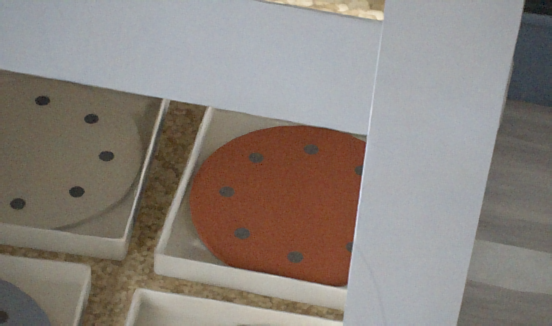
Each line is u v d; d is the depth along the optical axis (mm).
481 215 2665
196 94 438
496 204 2687
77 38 432
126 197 844
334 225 831
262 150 871
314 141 879
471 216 445
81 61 438
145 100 903
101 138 870
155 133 863
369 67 418
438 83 415
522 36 2783
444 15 399
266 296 800
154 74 436
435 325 479
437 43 406
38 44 437
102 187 841
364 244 461
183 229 829
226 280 798
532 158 2780
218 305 775
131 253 817
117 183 844
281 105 434
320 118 434
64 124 876
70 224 820
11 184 839
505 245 2616
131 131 876
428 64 411
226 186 848
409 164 436
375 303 478
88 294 789
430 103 420
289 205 840
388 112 425
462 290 466
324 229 828
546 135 2828
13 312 773
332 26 412
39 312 774
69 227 821
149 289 778
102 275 804
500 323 2488
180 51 428
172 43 427
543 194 2713
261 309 773
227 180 851
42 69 443
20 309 774
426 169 436
